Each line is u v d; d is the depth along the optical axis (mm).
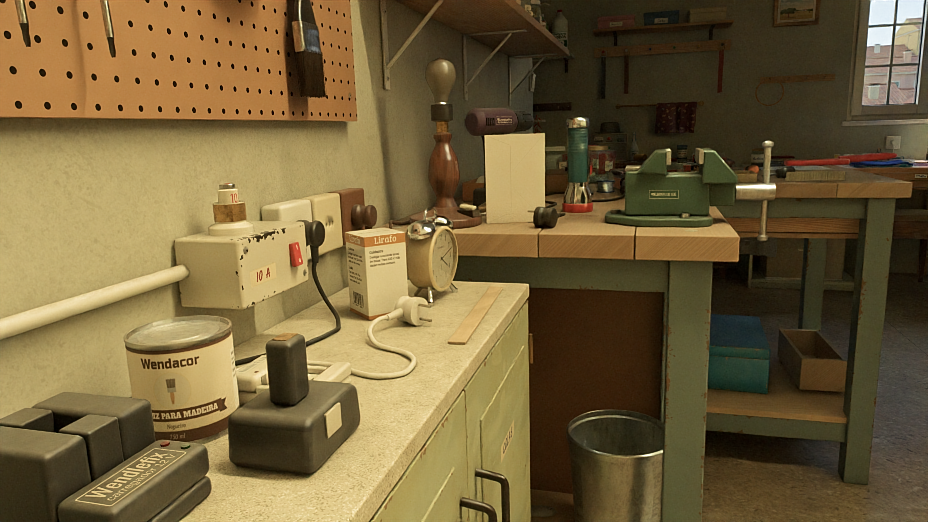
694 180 1104
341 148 1070
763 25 4418
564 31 4608
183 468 436
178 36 665
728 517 1772
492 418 827
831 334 3250
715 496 1873
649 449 1381
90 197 591
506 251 1092
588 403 1494
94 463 419
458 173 1183
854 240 4133
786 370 2272
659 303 1407
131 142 637
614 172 2266
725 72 4537
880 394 2528
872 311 1812
